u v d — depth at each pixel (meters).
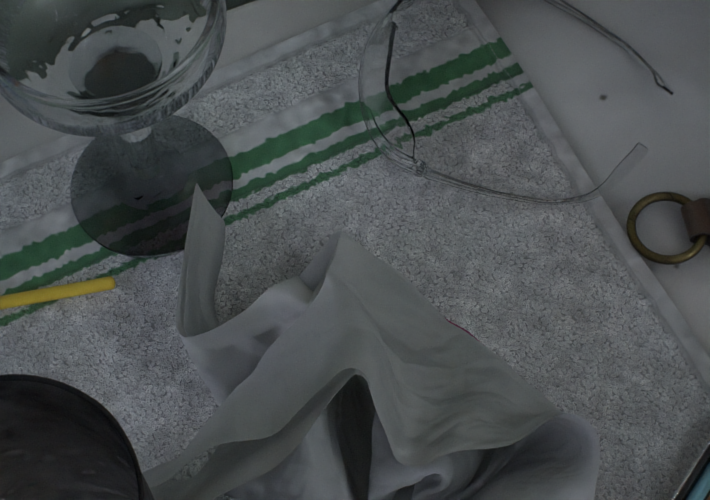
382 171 0.800
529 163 0.800
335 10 0.854
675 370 0.744
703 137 0.810
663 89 0.824
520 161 0.801
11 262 0.782
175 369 0.752
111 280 0.767
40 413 0.565
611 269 0.770
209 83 0.828
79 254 0.783
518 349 0.752
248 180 0.800
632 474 0.721
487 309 0.762
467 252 0.777
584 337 0.754
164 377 0.750
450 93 0.821
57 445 0.597
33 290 0.767
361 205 0.791
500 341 0.754
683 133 0.811
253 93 0.825
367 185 0.797
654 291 0.764
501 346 0.753
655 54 0.835
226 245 0.783
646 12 0.848
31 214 0.794
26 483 0.628
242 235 0.785
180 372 0.751
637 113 0.818
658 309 0.760
